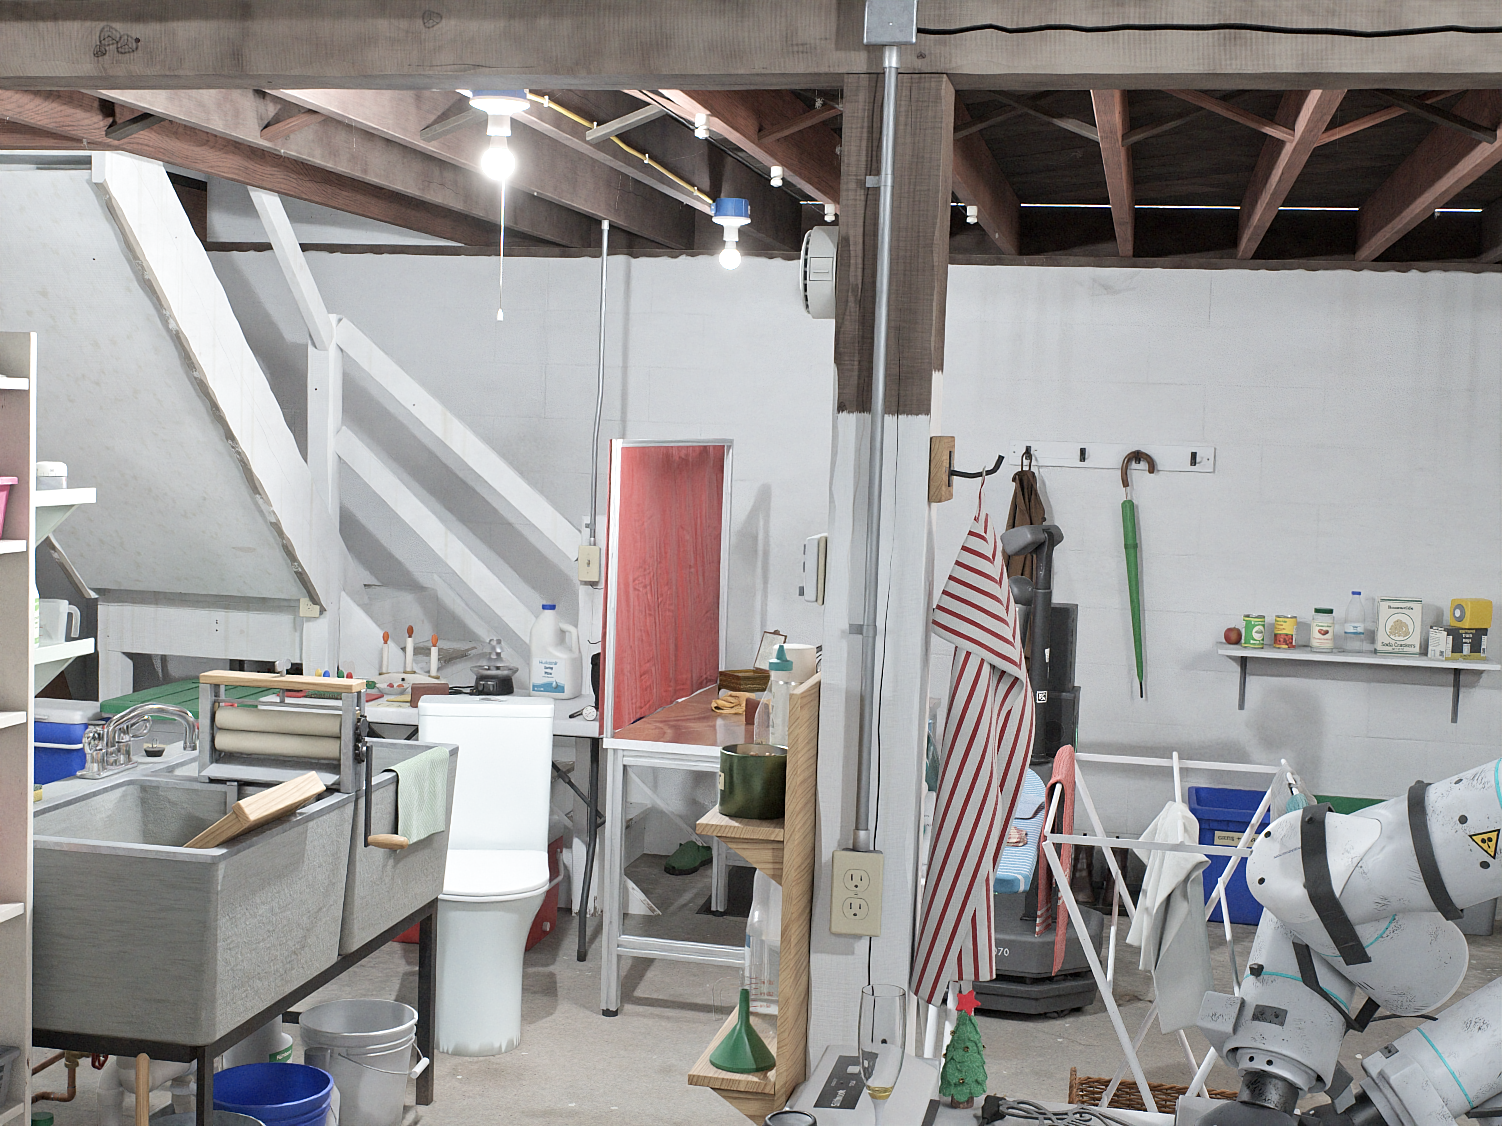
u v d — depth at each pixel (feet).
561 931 20.196
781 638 20.072
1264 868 5.505
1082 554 22.739
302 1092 13.402
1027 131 17.330
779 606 23.519
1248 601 22.391
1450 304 21.733
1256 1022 5.706
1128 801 22.824
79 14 9.194
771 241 22.050
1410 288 21.807
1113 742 22.812
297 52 8.984
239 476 19.445
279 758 13.252
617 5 8.663
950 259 22.887
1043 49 8.299
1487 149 13.481
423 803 14.278
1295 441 22.172
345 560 21.583
